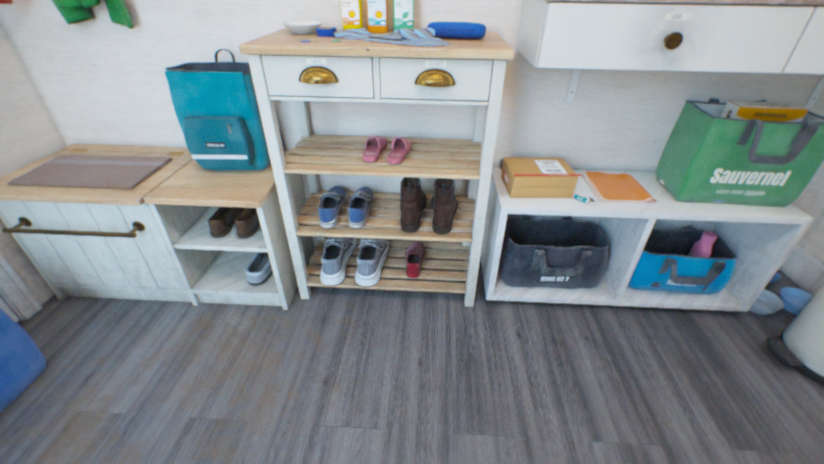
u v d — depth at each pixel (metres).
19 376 1.075
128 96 1.334
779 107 1.109
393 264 1.476
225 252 1.519
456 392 1.113
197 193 1.133
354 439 0.999
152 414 1.049
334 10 1.151
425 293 1.453
